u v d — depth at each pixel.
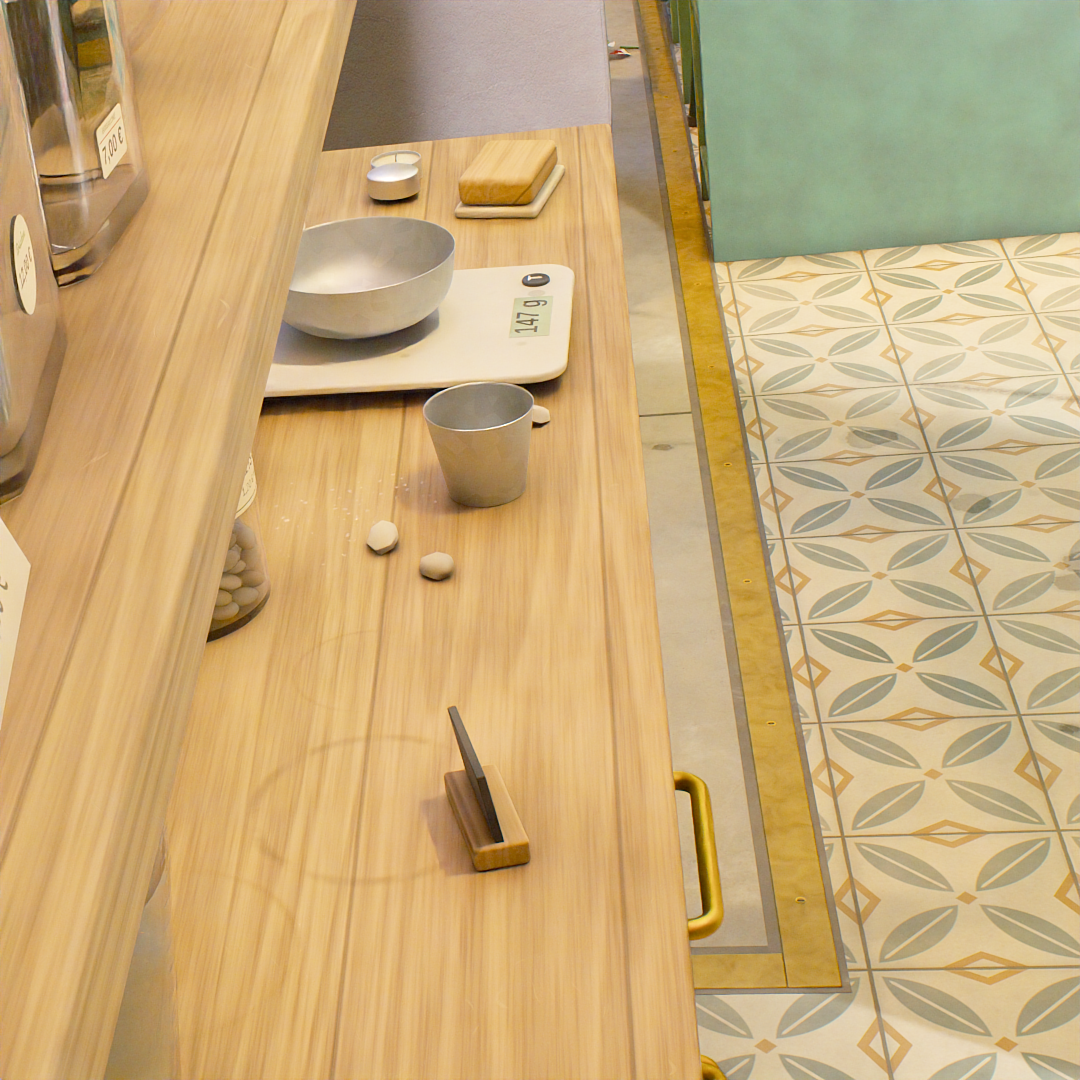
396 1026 0.885
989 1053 1.969
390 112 3.338
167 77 0.843
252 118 0.783
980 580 2.641
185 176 0.740
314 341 1.443
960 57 3.382
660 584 2.751
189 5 0.929
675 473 2.993
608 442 1.292
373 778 1.036
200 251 0.678
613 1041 0.857
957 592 2.626
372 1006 0.898
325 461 1.330
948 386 3.084
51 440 0.576
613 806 0.988
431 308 1.405
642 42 4.646
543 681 1.084
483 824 0.972
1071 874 2.158
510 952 0.913
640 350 3.346
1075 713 2.383
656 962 0.893
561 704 1.064
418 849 0.983
